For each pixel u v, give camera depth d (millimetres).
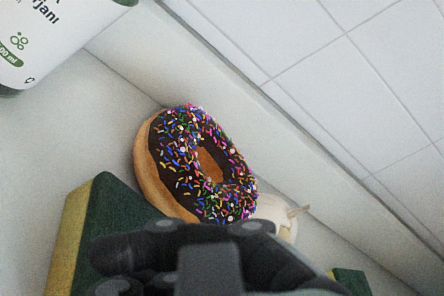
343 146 592
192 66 453
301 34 471
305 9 452
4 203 295
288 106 536
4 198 297
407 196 681
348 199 625
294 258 178
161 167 375
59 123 364
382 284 734
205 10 442
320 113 549
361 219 661
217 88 474
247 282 196
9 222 292
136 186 400
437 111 566
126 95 447
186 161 382
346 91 529
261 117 508
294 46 481
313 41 479
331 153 599
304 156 557
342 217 653
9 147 317
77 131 375
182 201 376
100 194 312
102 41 423
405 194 677
